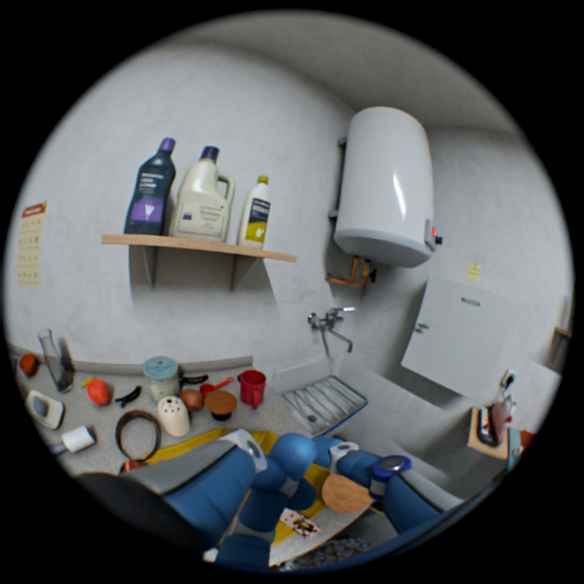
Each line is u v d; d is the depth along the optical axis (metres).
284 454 0.053
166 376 0.361
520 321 0.276
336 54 0.222
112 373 0.369
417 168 0.405
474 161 0.370
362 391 1.023
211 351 0.613
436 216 0.669
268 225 0.618
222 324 0.615
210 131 0.385
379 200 0.475
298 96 0.477
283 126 0.512
